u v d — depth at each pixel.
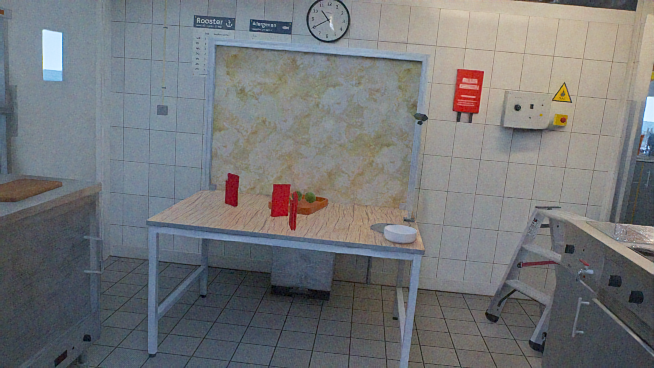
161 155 3.726
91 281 2.310
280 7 3.478
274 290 3.420
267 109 3.071
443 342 2.952
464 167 3.590
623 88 3.406
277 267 3.367
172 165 3.734
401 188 3.088
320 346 2.786
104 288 3.285
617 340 1.748
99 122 3.567
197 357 2.563
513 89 3.470
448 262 3.724
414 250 2.295
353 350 2.773
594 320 1.930
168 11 3.534
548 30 3.384
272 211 2.628
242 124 3.101
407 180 3.076
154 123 3.686
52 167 3.097
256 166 3.141
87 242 2.254
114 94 3.668
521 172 3.568
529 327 3.248
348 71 2.989
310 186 3.134
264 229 2.400
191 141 3.692
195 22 3.533
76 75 3.258
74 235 2.141
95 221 2.255
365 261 3.766
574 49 3.394
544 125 3.400
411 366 2.656
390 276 3.767
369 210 2.984
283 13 3.483
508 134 3.527
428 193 3.641
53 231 1.986
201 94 3.624
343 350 2.764
